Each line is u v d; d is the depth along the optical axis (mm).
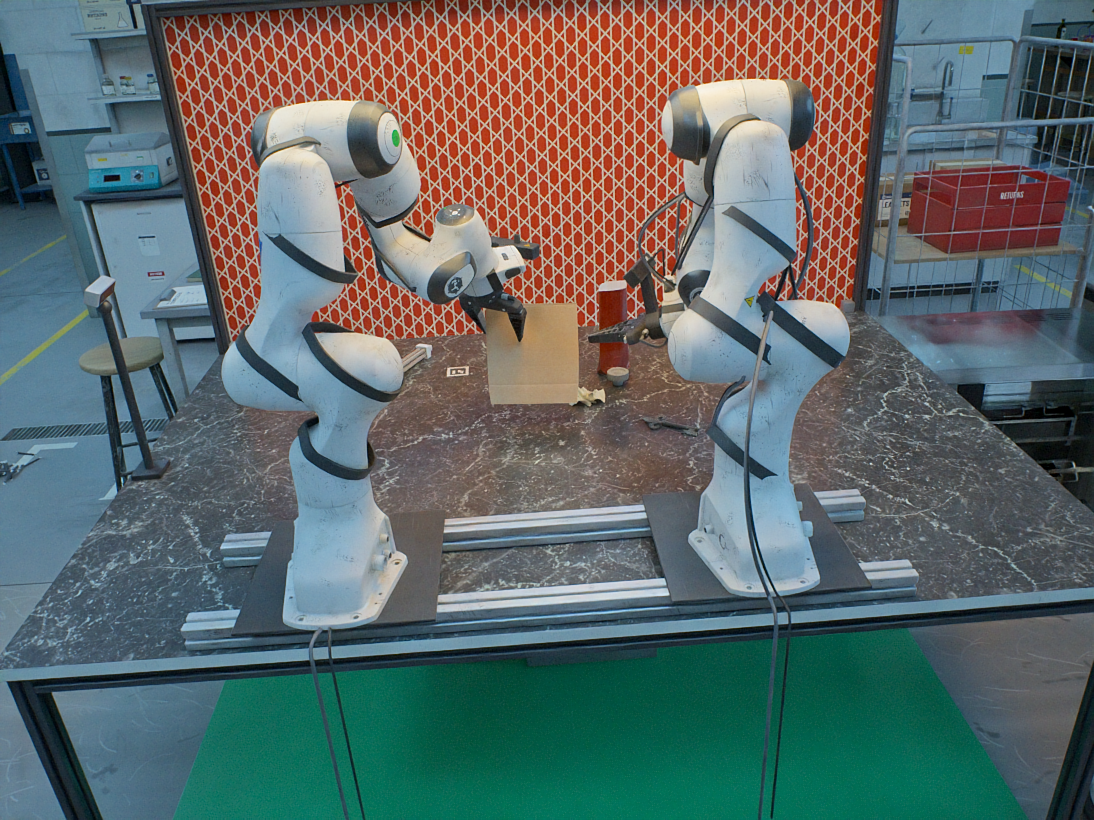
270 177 1131
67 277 6450
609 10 2063
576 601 1282
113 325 1642
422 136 2167
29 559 3139
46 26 4817
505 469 1721
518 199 2247
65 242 7437
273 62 2074
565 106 2153
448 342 2352
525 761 1921
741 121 1185
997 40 3219
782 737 1942
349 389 1179
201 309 2891
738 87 1226
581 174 2227
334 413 1198
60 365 4849
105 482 3622
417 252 1561
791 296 1320
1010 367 2234
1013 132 4789
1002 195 2871
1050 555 1382
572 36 2084
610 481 1659
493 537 1481
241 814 1832
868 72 2153
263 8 1996
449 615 1280
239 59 2067
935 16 4946
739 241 1179
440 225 1543
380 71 2096
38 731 1342
